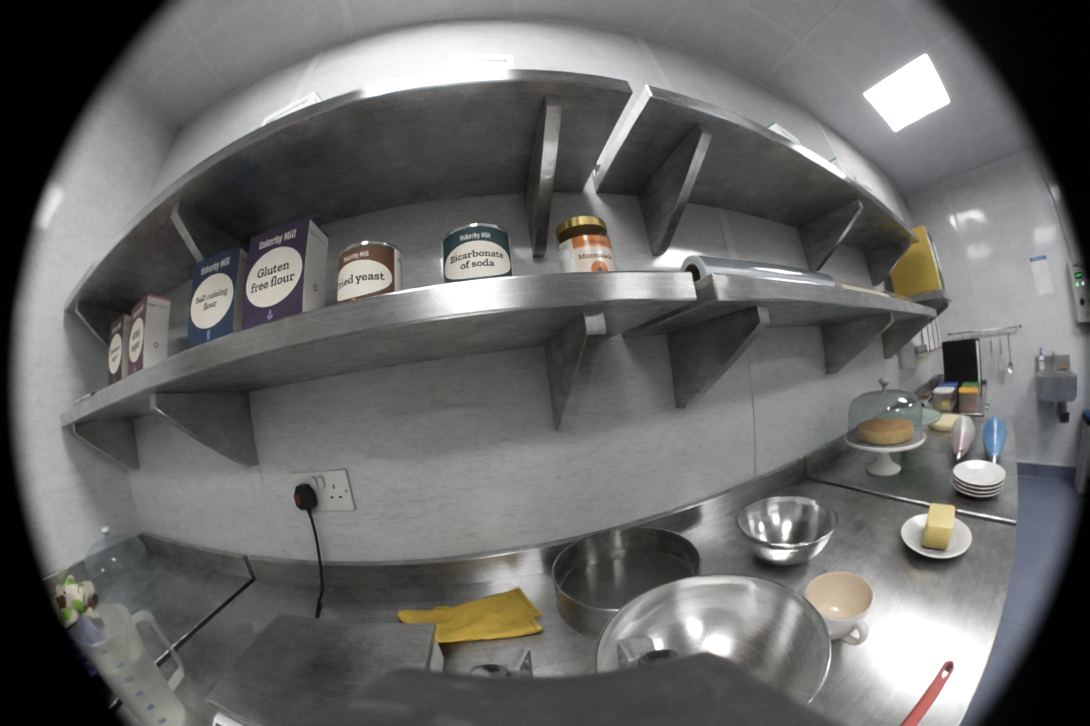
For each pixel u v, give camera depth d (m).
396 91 0.257
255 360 0.246
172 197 0.179
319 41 0.414
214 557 0.397
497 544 0.570
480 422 0.569
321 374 0.460
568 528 0.597
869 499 0.454
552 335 0.471
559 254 0.443
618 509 0.617
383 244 0.363
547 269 0.596
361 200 0.475
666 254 0.648
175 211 0.199
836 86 0.613
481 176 0.506
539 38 0.603
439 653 0.301
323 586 0.444
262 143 0.227
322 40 0.417
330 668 0.199
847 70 0.472
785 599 0.245
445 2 0.460
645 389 0.631
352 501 0.508
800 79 0.686
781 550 0.361
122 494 0.266
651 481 0.632
